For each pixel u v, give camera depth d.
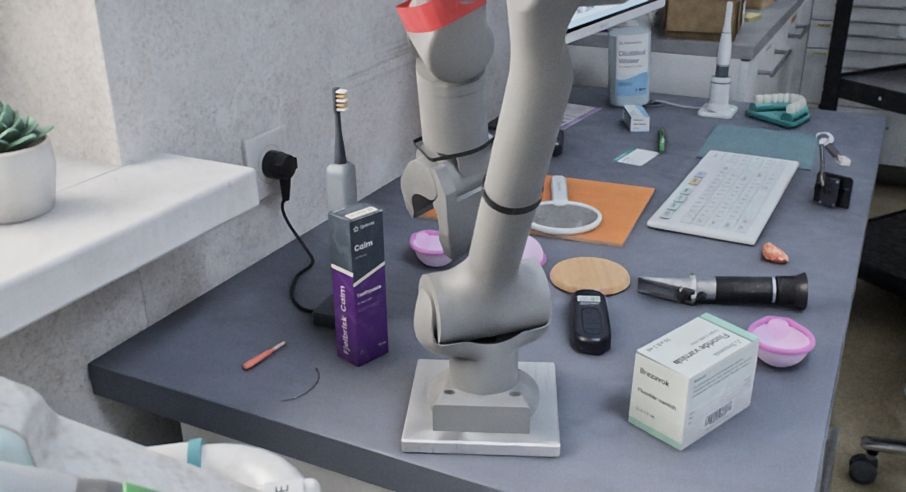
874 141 1.652
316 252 1.203
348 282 0.897
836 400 2.212
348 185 0.949
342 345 0.939
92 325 0.942
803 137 1.669
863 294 2.741
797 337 0.946
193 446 0.287
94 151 0.953
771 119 1.759
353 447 0.811
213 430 0.890
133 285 0.986
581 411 0.857
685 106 1.865
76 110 0.942
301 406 0.867
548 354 0.955
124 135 0.938
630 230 1.257
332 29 1.246
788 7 2.385
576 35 1.302
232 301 1.072
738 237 1.218
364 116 1.361
